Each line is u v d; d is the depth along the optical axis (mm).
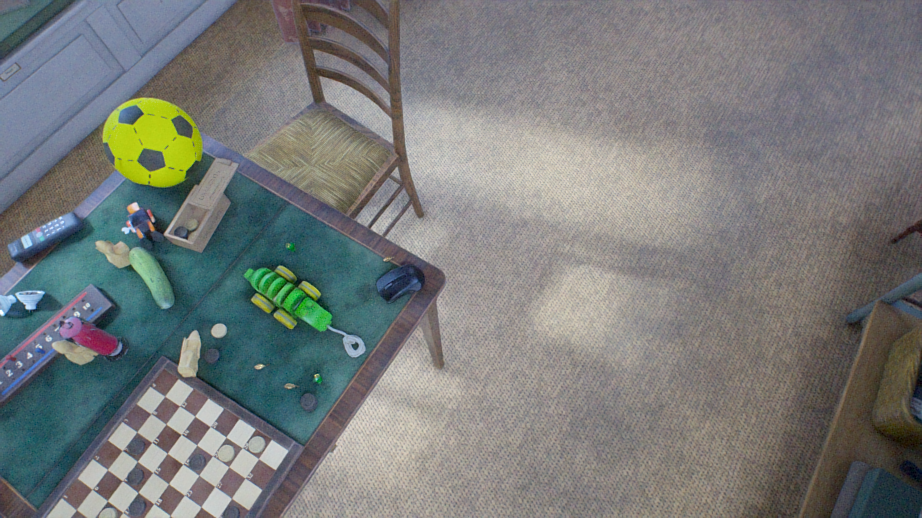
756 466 1667
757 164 2122
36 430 1079
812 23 2419
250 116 2324
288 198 1284
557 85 2328
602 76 2339
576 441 1719
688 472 1668
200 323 1160
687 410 1745
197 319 1164
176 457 1036
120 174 1333
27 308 1181
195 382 1090
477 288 1951
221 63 2459
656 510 1627
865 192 2051
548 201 2090
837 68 2307
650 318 1878
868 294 1883
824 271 1925
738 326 1854
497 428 1745
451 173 2162
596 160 2160
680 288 1920
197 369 1092
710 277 1933
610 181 2117
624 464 1685
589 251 1994
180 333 1152
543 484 1670
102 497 1011
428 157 2198
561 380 1801
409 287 1141
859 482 1415
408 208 2102
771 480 1649
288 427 1062
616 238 2012
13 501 1025
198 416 1067
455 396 1793
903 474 1472
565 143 2200
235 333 1147
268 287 1115
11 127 2048
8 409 1099
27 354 1128
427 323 1363
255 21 2563
